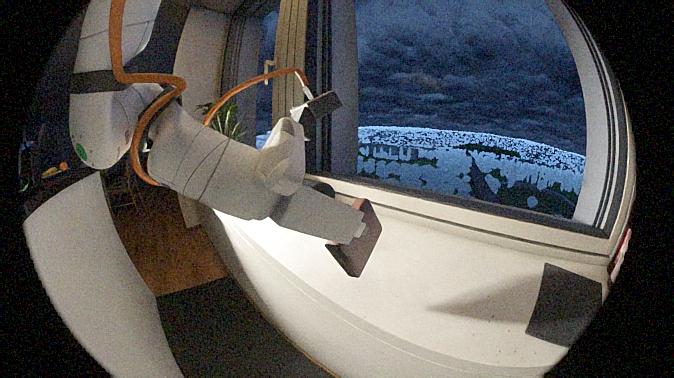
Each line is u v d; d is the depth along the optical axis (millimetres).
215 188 133
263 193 153
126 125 87
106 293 200
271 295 511
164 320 505
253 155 156
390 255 351
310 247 388
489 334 112
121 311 220
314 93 194
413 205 479
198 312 658
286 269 318
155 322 418
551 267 164
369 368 246
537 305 106
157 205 2048
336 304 233
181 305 665
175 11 886
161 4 646
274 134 162
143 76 65
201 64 1322
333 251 243
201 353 399
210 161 128
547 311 78
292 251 370
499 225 316
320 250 377
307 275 297
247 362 429
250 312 751
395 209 528
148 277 778
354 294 250
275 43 778
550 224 215
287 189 123
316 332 362
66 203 153
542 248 221
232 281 977
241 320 683
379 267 315
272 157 132
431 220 446
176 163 112
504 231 306
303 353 506
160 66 2116
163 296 676
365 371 260
